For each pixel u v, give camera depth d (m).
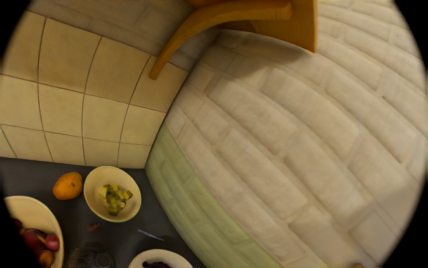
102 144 0.282
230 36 0.282
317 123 0.142
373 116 0.064
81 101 0.171
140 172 0.453
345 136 0.103
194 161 0.294
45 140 0.103
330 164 0.116
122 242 0.154
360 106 0.084
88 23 0.086
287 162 0.168
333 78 0.120
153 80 0.296
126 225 0.213
